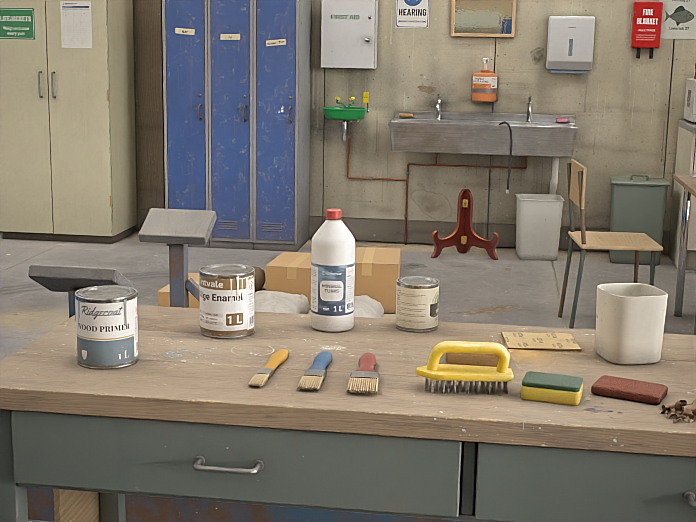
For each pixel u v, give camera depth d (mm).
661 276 6721
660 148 7244
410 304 2213
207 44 7091
